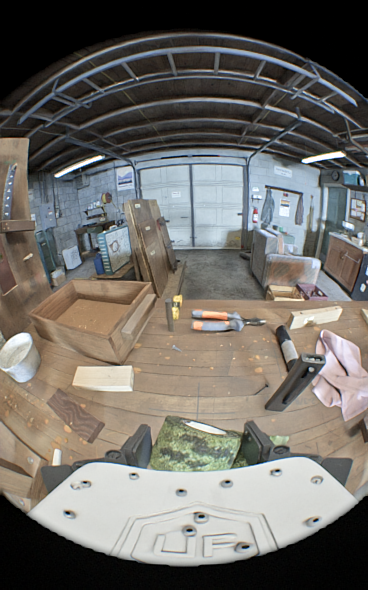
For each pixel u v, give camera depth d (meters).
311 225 3.237
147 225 1.866
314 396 0.211
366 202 1.423
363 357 0.240
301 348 0.315
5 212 0.240
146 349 0.351
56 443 0.146
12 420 0.141
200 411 0.230
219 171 3.035
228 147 2.732
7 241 0.297
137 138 2.064
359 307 0.408
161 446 0.087
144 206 1.829
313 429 0.159
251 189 3.183
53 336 0.330
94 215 3.757
